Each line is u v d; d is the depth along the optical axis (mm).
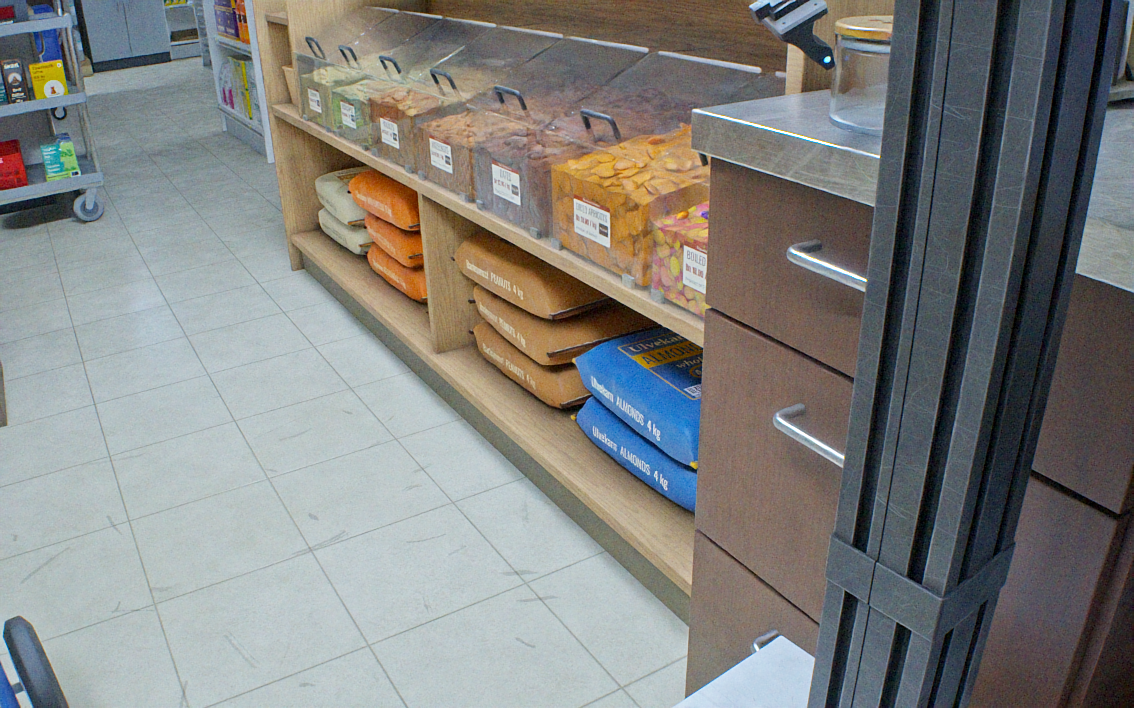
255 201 3956
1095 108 324
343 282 2672
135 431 2195
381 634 1544
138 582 1682
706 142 866
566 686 1424
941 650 425
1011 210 315
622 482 1694
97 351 2625
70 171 3737
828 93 927
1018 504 408
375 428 2167
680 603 1534
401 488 1939
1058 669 678
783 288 850
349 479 1976
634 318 1900
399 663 1482
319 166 3052
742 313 911
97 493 1956
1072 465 629
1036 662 695
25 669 1237
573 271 1501
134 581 1685
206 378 2438
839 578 436
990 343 337
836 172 735
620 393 1622
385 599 1625
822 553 895
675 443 1505
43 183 3624
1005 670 725
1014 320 348
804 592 935
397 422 2189
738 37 1645
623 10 1916
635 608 1579
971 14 305
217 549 1768
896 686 440
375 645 1521
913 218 359
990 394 347
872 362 386
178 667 1482
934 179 336
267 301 2910
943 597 390
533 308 1837
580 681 1433
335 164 3078
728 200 885
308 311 2821
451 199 1850
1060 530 650
